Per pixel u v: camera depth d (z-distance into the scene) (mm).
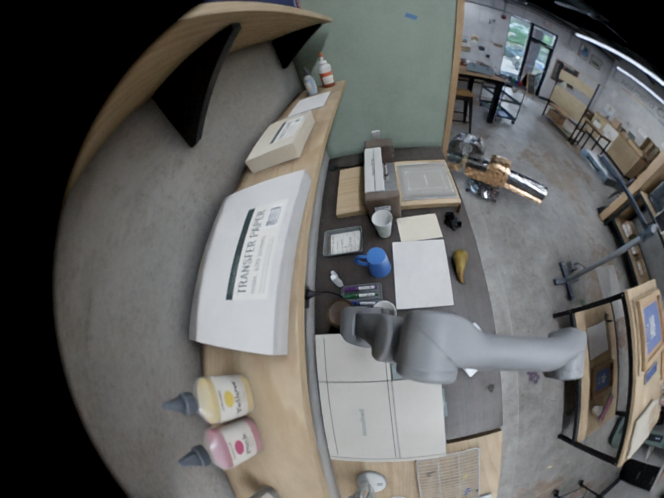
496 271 1563
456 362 165
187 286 202
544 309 1427
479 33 1689
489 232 1680
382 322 246
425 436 416
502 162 1403
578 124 1806
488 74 1491
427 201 821
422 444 408
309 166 302
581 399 915
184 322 187
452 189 837
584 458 821
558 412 1114
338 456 403
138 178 72
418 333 176
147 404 71
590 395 906
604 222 1675
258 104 309
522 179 1413
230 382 161
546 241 1624
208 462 75
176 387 136
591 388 924
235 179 310
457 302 711
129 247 83
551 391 1196
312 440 178
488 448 523
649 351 429
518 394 1235
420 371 162
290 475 151
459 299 714
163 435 71
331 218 861
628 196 565
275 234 221
